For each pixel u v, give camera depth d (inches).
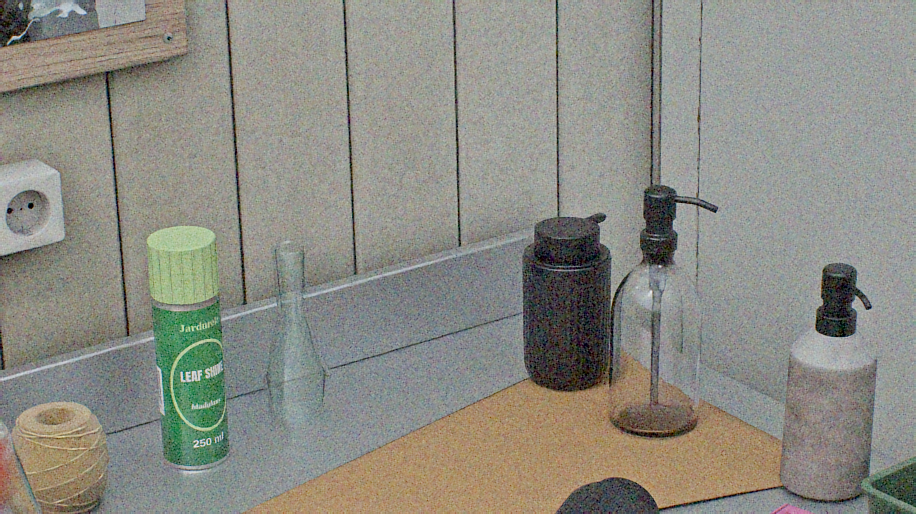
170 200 79.27
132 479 75.61
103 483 73.47
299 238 82.84
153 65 77.34
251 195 81.11
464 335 86.16
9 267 76.41
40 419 73.35
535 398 80.45
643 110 90.58
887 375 82.36
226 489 74.79
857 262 82.33
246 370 81.33
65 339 78.45
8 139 75.01
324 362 83.22
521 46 86.12
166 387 75.32
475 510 72.29
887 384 82.47
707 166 88.25
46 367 76.62
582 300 79.54
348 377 82.82
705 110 87.58
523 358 84.06
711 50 86.47
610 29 88.39
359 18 81.57
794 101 83.19
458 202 86.90
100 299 78.79
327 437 78.24
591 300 79.71
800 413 72.32
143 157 78.16
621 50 89.02
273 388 82.08
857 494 73.16
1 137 74.85
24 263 76.69
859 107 80.40
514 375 82.67
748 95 85.26
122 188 78.07
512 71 86.22
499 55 85.64
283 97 80.68
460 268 85.59
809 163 83.28
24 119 75.13
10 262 76.37
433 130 84.91
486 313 86.97
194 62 78.22
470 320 86.61
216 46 78.54
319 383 82.39
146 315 80.08
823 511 72.47
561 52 87.41
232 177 80.46
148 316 80.14
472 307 86.48
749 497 73.46
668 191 75.45
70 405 73.84
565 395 80.69
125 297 79.64
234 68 79.30
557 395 80.69
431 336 85.75
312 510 72.24
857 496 73.36
